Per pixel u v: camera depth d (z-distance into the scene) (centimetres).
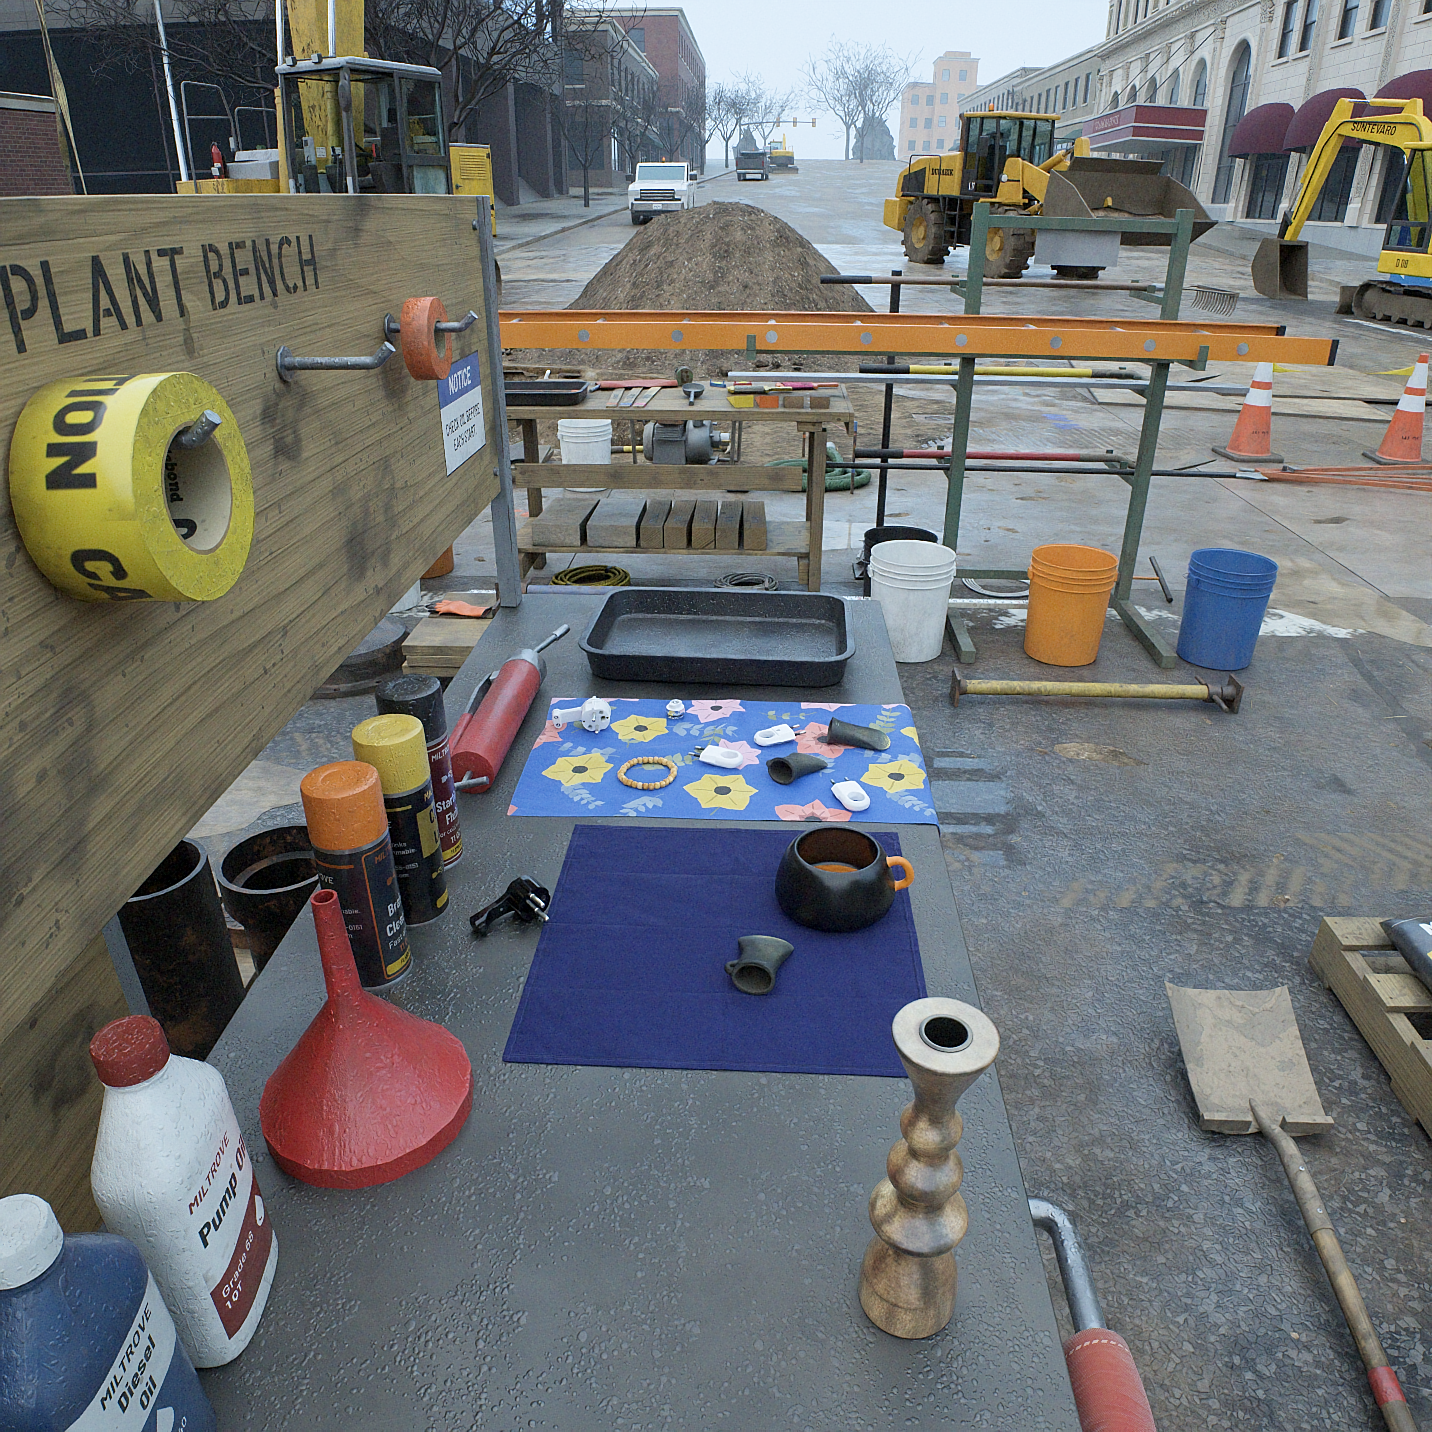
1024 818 277.1
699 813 117.6
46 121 1740.4
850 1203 71.7
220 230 78.4
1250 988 216.5
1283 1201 168.8
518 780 124.1
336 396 101.8
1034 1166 176.5
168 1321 52.0
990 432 735.4
